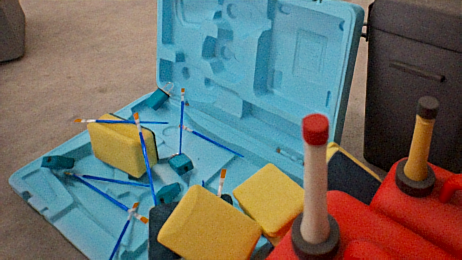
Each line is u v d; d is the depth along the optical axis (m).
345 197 0.506
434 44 0.610
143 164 0.753
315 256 0.419
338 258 0.435
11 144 0.909
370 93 0.739
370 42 0.687
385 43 0.666
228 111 0.852
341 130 0.747
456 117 0.650
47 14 1.488
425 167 0.552
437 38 0.604
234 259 0.561
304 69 0.765
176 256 0.594
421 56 0.635
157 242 0.597
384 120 0.749
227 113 0.853
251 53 0.779
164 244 0.549
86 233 0.661
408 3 0.615
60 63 1.196
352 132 0.918
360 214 0.482
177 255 0.595
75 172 0.803
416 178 0.554
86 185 0.774
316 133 0.348
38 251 0.690
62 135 0.928
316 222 0.414
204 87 0.930
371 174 0.687
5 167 0.851
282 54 0.786
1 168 0.849
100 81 1.112
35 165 0.779
